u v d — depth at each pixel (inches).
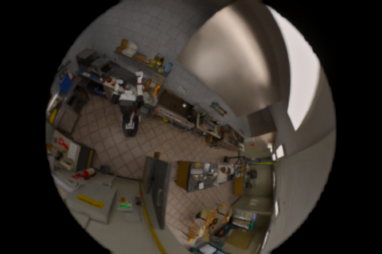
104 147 50.25
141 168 69.59
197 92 76.86
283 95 22.39
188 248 44.29
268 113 70.78
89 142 39.61
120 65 44.54
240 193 147.63
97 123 49.05
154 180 41.83
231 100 39.68
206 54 20.77
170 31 26.95
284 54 6.97
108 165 46.97
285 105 24.16
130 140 70.56
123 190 33.05
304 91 5.72
